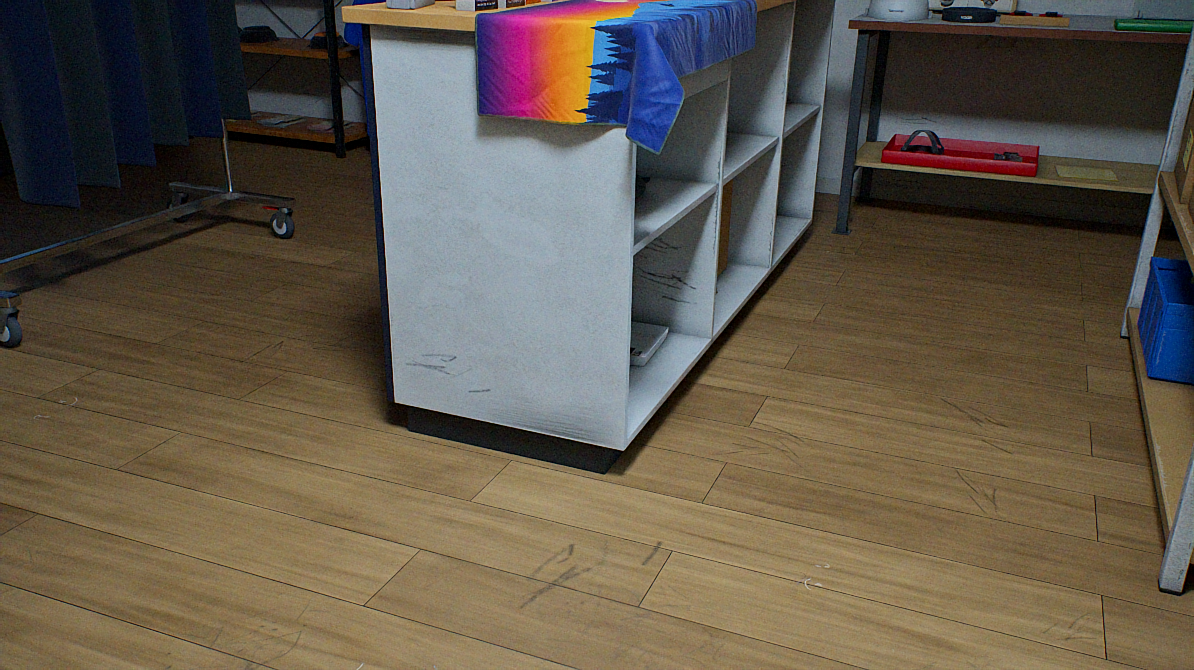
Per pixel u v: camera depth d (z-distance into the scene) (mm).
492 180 2076
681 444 2385
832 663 1695
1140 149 4110
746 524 2075
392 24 2018
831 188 4610
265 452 2312
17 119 2810
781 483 2230
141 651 1693
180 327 2988
